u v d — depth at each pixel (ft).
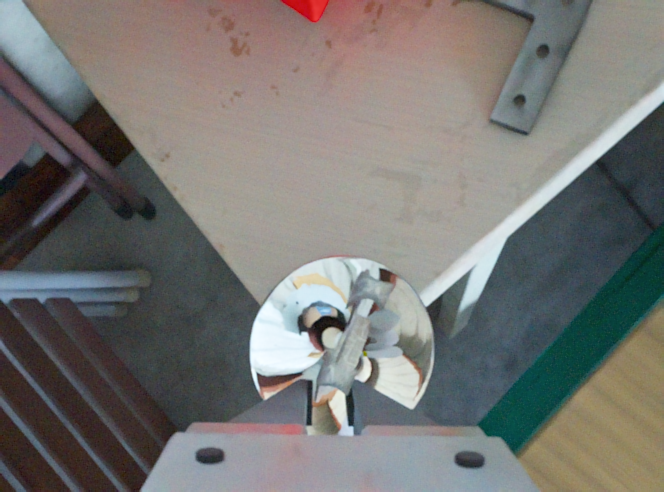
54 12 1.226
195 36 1.195
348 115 1.167
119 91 1.220
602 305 3.092
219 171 1.204
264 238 1.201
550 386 3.105
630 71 1.104
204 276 3.799
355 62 1.160
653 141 3.436
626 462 1.328
